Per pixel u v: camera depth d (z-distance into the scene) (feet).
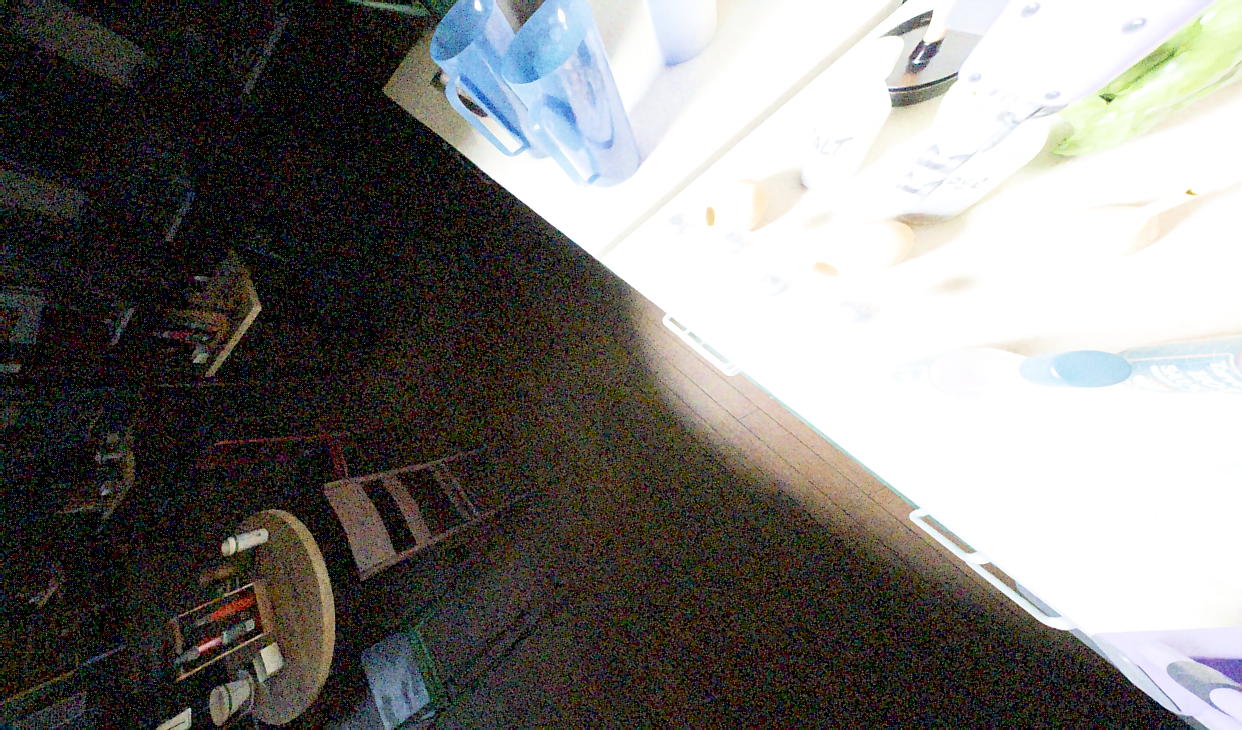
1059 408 0.901
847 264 1.016
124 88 7.725
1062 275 0.931
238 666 3.738
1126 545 0.823
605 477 4.591
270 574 3.678
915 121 1.132
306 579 3.337
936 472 0.996
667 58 1.578
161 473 8.971
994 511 0.931
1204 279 0.821
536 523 5.006
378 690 3.986
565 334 5.215
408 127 8.196
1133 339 0.859
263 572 3.755
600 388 4.808
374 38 6.995
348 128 9.735
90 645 12.856
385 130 8.705
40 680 11.683
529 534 5.039
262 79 8.693
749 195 1.140
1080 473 0.870
